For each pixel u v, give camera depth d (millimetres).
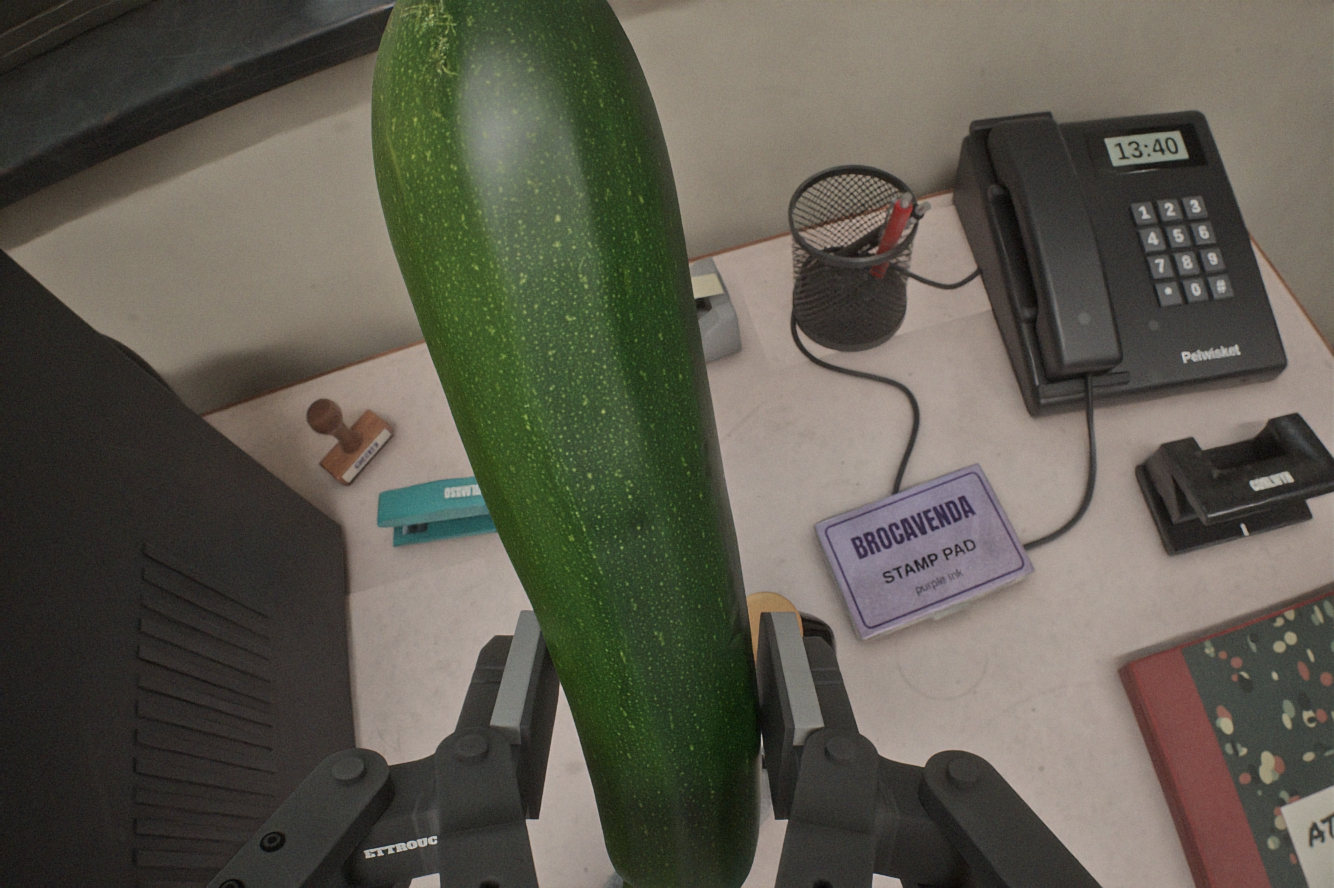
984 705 435
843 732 127
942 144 595
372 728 481
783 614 160
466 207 117
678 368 133
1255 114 631
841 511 502
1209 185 507
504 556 522
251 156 460
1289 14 534
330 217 518
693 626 138
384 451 574
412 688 489
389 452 573
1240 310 489
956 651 452
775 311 578
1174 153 513
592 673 140
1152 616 441
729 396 551
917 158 603
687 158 554
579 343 124
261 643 401
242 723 363
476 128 114
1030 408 505
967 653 450
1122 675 425
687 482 136
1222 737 386
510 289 120
